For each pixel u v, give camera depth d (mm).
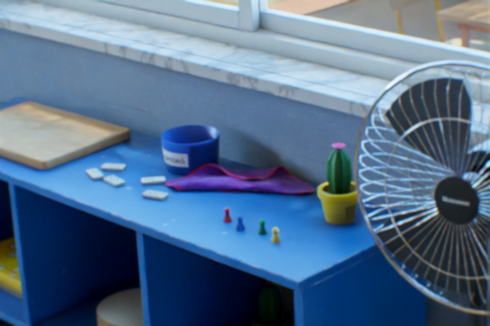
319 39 2881
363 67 2772
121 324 2939
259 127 2886
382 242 2313
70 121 3165
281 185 2763
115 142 3065
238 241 2544
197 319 2826
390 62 2726
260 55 2934
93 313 3103
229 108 2936
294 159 2839
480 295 2281
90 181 2866
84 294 3154
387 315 2577
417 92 2201
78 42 3178
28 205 2985
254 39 2971
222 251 2506
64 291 3109
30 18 3338
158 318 2746
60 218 3057
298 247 2506
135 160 2969
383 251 2330
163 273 2730
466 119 2146
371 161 2688
